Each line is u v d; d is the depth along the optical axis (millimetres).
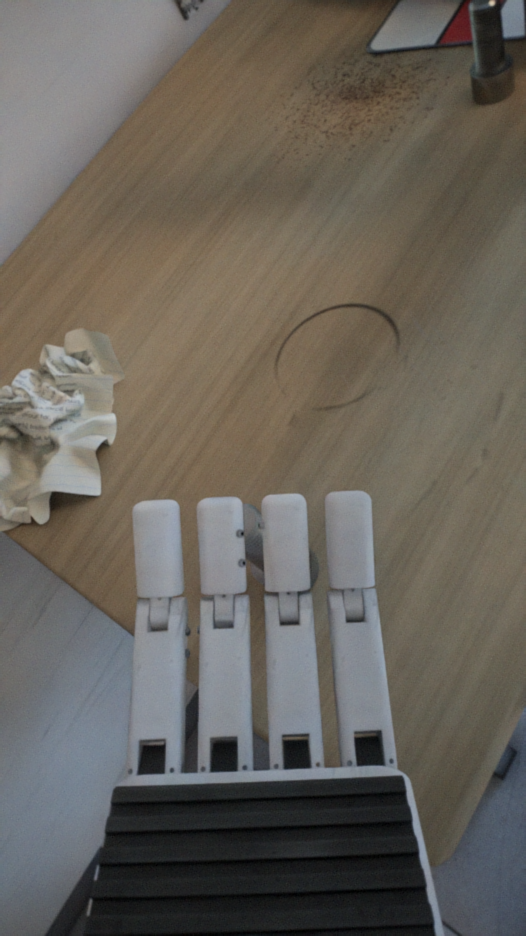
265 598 182
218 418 379
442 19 494
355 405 341
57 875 1036
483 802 970
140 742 164
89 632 892
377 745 162
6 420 404
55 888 1045
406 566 284
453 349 332
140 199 551
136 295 479
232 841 133
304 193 455
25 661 814
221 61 626
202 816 137
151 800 140
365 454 323
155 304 463
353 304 379
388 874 124
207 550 179
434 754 242
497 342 323
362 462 321
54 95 587
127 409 418
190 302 447
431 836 228
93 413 425
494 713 240
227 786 143
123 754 1066
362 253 398
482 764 234
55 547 382
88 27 589
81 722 947
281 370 377
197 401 394
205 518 178
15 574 752
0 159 570
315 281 403
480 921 896
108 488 388
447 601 269
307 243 425
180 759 163
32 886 992
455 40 472
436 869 951
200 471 364
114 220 552
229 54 626
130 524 366
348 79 509
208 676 170
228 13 682
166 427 394
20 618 782
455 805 230
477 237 364
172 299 457
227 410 379
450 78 453
